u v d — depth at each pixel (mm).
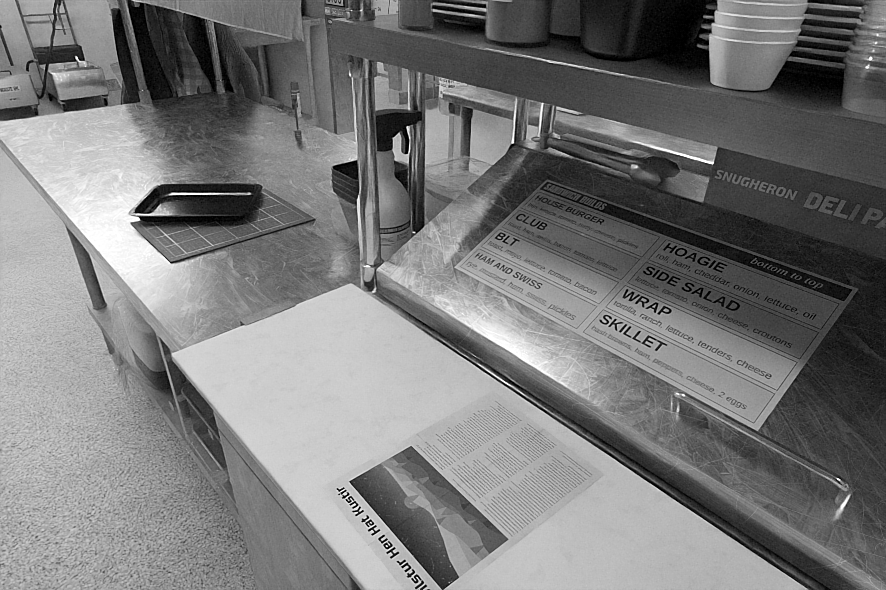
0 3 5097
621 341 696
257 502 853
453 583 506
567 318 740
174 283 1003
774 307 666
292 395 708
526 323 755
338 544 537
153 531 1612
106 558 1540
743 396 611
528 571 518
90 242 1131
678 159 1643
